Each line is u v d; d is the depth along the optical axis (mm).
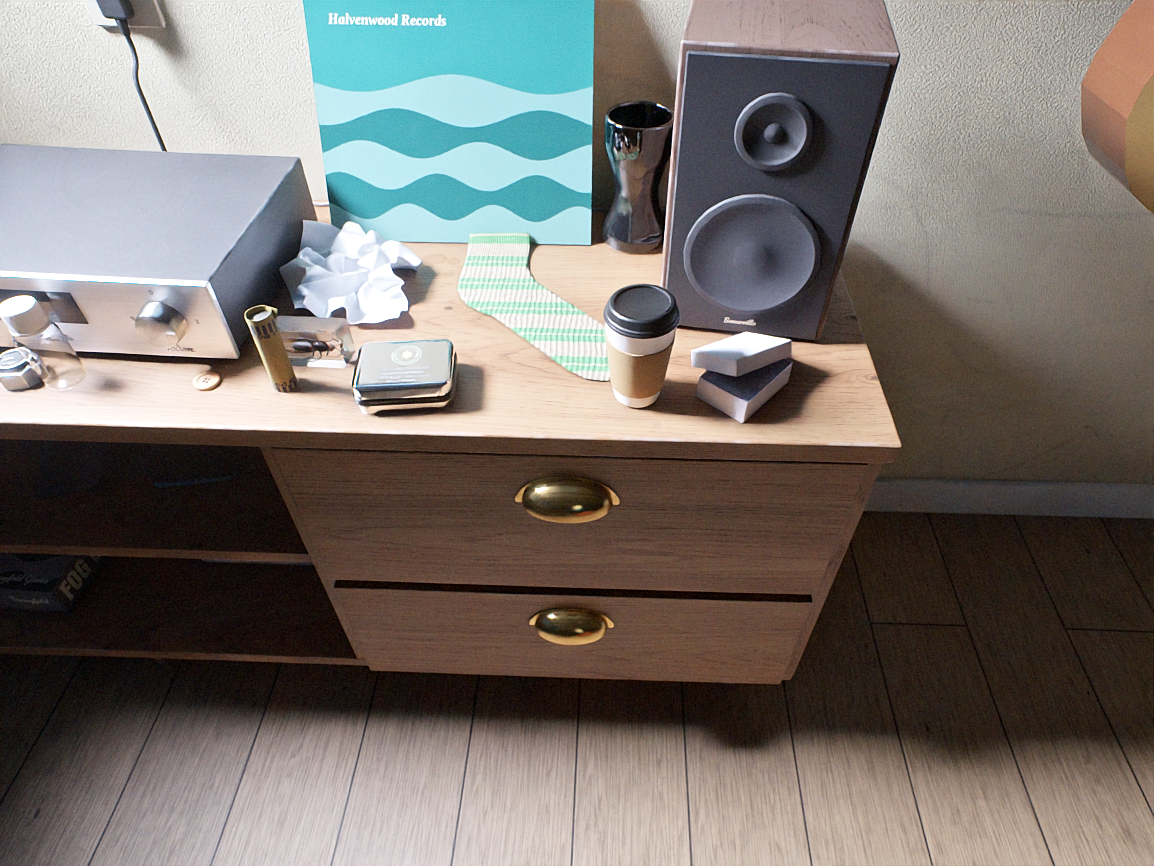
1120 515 1386
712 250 710
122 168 831
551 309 802
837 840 1008
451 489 738
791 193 658
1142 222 980
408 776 1065
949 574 1306
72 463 971
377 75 826
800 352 760
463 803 1040
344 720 1121
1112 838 1014
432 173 868
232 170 829
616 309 632
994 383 1185
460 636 948
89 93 906
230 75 884
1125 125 722
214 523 908
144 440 699
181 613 1089
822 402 709
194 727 1113
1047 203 965
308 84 888
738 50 589
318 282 799
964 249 1016
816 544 782
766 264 710
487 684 1163
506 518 768
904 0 804
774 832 1015
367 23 806
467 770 1071
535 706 1138
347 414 696
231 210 769
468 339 773
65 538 891
